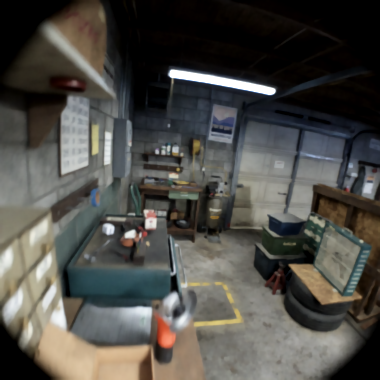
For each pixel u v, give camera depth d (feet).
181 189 9.708
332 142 12.661
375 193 14.595
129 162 7.117
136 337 2.159
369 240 6.166
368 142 13.262
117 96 6.112
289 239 7.781
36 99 1.825
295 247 7.978
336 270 5.813
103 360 1.824
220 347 5.020
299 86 6.297
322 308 5.447
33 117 1.865
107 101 5.004
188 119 10.963
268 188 12.766
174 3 4.593
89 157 4.030
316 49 5.366
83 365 1.515
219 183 11.197
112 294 2.917
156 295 3.040
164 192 9.717
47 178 2.422
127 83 7.215
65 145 2.793
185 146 11.326
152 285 2.980
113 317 2.386
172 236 11.154
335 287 5.724
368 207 5.977
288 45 5.988
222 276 8.134
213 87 10.912
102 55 1.499
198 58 7.503
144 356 1.911
